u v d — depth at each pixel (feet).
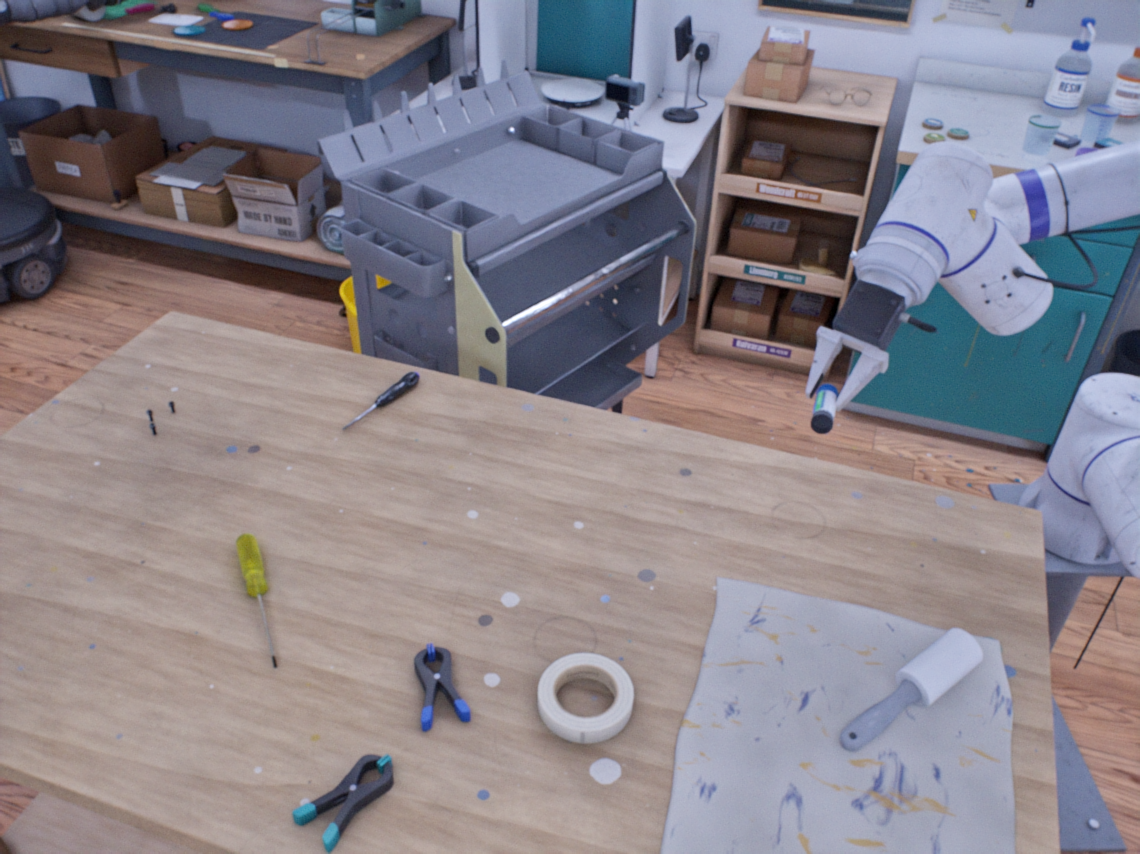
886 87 9.861
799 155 10.776
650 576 4.529
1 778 6.701
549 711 3.823
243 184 11.312
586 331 8.399
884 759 3.791
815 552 4.693
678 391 10.650
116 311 11.559
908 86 10.221
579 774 3.697
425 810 3.558
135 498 4.830
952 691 4.062
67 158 12.137
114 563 4.477
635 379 8.545
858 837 3.529
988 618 4.394
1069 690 7.612
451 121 7.319
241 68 10.305
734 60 10.649
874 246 3.960
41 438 5.175
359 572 4.485
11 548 4.530
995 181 4.474
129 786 3.593
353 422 5.331
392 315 7.172
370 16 10.601
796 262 10.740
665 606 4.385
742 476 5.126
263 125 13.137
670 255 7.804
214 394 5.541
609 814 3.570
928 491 5.081
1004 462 9.857
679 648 4.196
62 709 3.846
